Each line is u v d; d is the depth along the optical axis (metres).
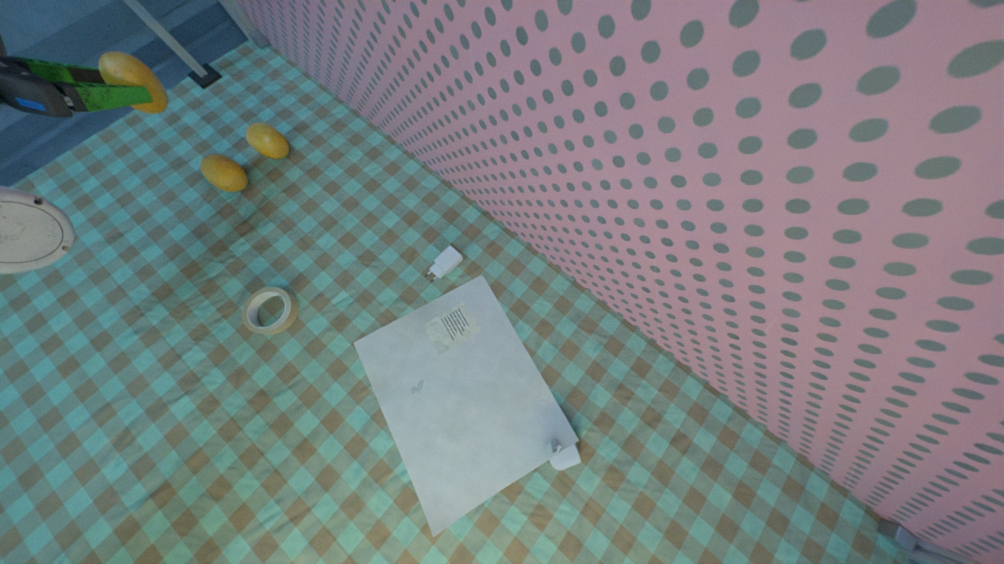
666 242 0.360
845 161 0.193
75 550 0.475
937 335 0.235
